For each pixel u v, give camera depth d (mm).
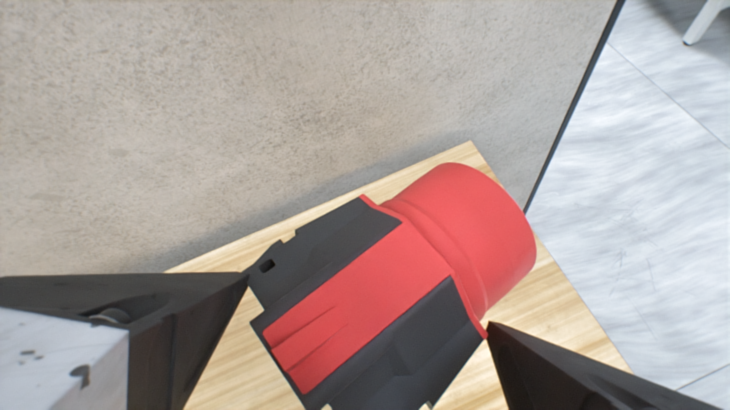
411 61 271
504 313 279
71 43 180
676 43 1509
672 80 1428
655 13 1601
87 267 320
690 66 1446
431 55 273
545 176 1320
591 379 80
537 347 97
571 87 379
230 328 305
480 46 285
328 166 333
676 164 1268
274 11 204
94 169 243
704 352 1006
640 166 1284
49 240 278
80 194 255
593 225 1212
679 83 1417
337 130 300
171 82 215
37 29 170
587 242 1190
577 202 1257
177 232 327
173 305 69
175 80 215
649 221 1192
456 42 272
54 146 219
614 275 1131
